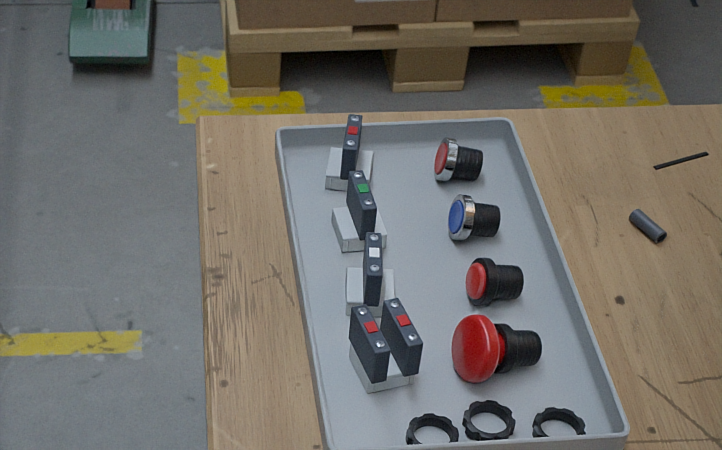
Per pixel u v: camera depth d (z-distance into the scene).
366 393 0.731
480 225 0.810
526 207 0.847
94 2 2.607
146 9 2.540
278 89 2.479
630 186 0.870
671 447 0.712
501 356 0.725
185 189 2.292
